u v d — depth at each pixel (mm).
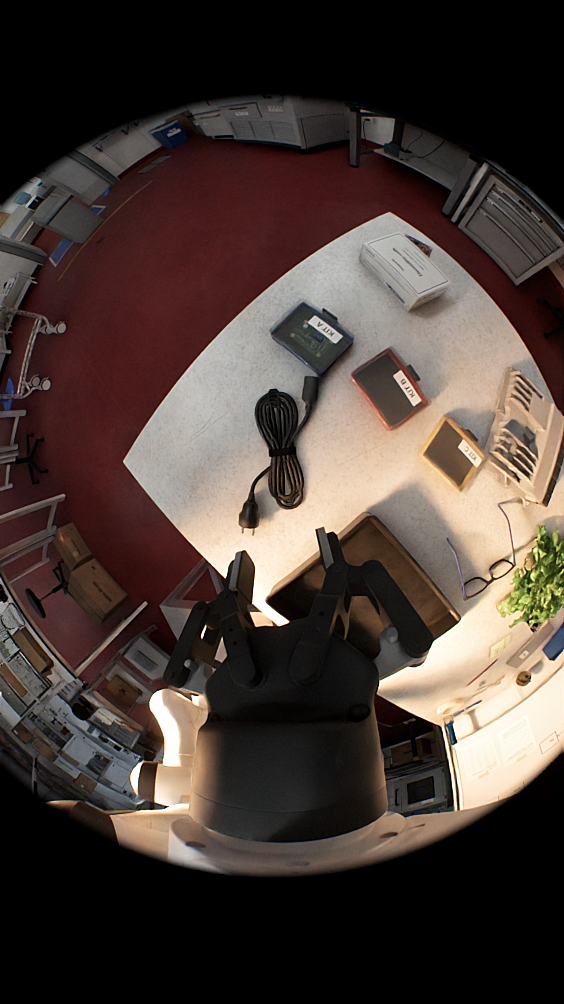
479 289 225
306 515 387
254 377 353
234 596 133
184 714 398
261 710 68
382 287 276
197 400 378
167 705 404
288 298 311
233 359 351
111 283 1052
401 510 356
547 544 293
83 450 1376
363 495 363
